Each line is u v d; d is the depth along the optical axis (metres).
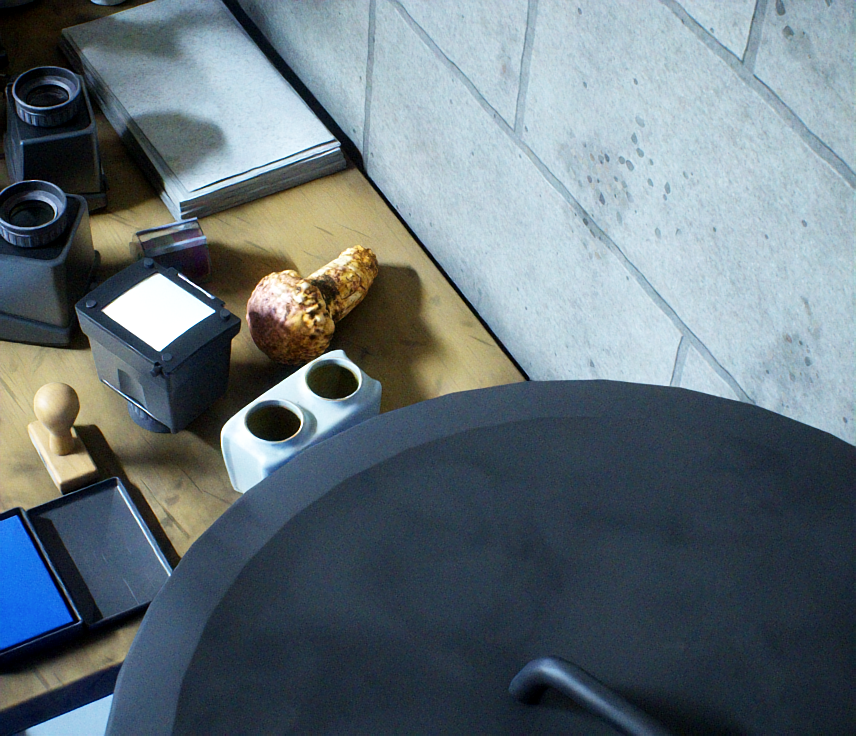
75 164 1.462
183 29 1.632
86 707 1.934
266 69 1.600
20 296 1.372
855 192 0.978
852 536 0.899
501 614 0.858
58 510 1.296
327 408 1.279
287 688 0.825
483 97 1.323
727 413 0.946
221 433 1.264
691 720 0.825
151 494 1.314
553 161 1.264
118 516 1.296
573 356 1.339
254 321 1.368
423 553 0.879
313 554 0.875
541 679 0.801
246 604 0.852
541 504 0.903
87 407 1.365
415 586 0.866
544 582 0.872
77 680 1.209
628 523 0.898
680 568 0.881
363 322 1.437
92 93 1.597
